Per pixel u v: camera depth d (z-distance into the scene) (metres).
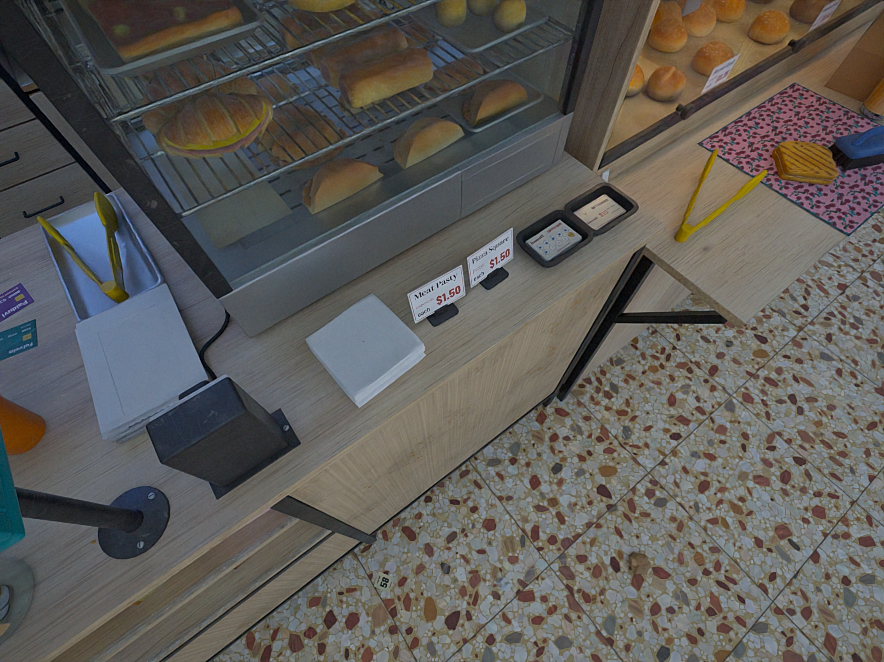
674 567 1.257
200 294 0.662
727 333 1.642
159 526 0.495
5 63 1.356
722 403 1.504
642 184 0.912
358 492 0.793
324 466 0.542
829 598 1.214
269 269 0.544
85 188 1.630
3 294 0.666
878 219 1.921
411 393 0.577
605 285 0.821
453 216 0.698
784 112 1.024
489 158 0.648
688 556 1.271
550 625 1.192
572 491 1.366
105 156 0.346
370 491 0.842
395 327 0.589
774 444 1.431
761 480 1.375
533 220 0.730
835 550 1.274
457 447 1.062
